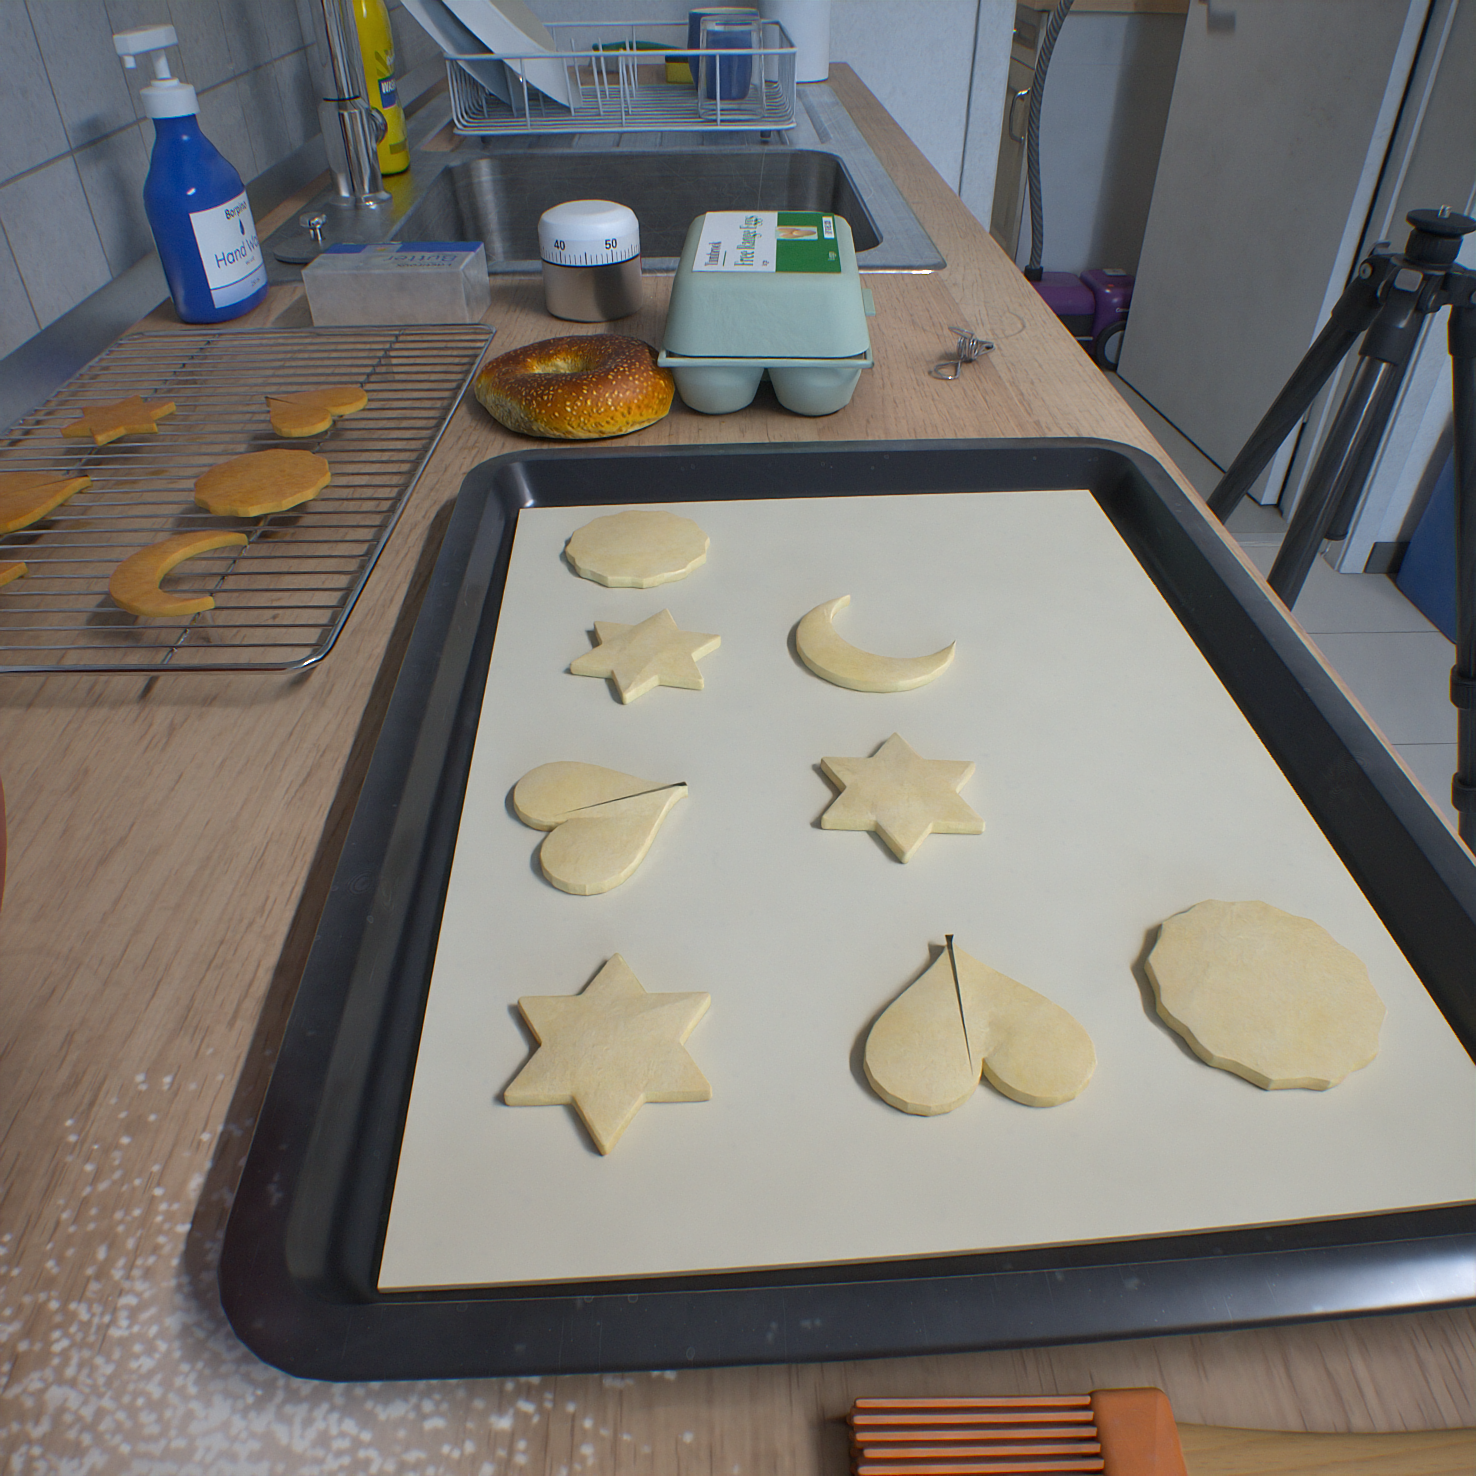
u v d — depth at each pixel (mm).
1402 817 292
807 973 272
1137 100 2949
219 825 323
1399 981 268
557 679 368
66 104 627
